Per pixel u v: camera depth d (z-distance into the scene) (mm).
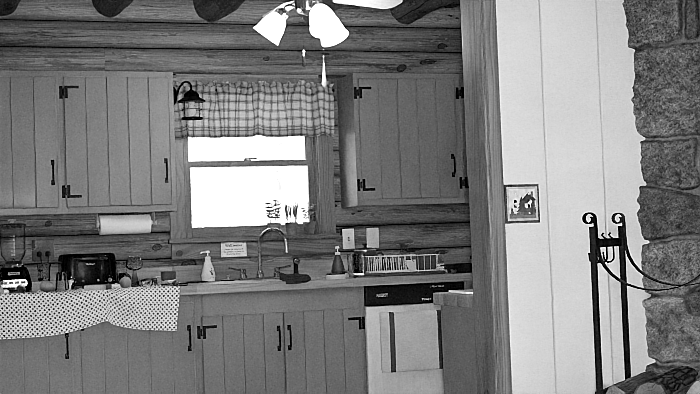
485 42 3893
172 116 6979
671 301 3994
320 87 7461
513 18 3945
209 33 7391
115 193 6839
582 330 3964
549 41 3980
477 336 3983
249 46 7480
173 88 7037
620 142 4041
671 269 4000
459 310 4448
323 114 7457
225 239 7302
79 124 6798
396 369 6954
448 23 7883
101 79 6847
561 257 3954
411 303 7054
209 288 6655
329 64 7611
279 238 7404
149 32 7283
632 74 4068
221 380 6675
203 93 7252
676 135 4018
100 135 6830
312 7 5444
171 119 6977
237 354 6709
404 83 7398
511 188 3907
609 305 4004
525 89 3945
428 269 7170
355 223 7626
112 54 7216
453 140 7477
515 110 3931
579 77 4007
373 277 6953
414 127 7403
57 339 6421
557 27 3992
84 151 6799
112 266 6825
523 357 3896
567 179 3975
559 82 3984
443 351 4596
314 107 7489
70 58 7131
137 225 6976
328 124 7484
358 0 5761
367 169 7299
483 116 3903
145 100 6916
